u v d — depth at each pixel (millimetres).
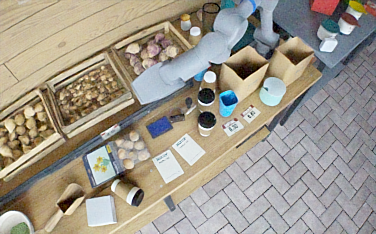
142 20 1077
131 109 963
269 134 1681
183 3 1154
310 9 1336
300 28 1239
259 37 1017
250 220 1511
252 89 983
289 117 1747
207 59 573
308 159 1727
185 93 1004
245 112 960
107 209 725
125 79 1039
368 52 2354
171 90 602
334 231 1446
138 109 963
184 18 1128
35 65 868
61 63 955
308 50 944
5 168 735
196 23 1229
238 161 1724
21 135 883
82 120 856
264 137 1616
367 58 2303
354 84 2107
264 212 1540
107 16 936
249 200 1587
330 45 1110
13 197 753
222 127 926
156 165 848
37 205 754
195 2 1199
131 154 824
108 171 821
